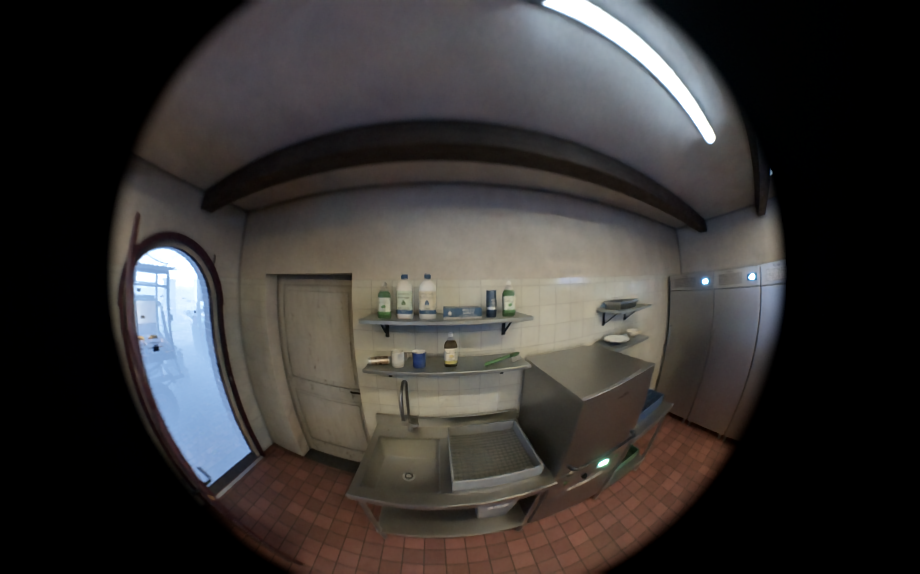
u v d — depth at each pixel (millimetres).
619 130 536
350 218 1283
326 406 1311
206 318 802
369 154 742
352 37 238
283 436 1052
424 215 1308
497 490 530
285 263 1229
